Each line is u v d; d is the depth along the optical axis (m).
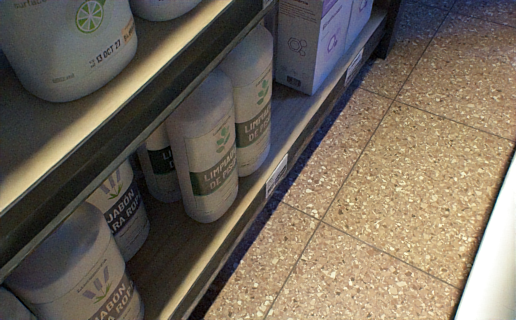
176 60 0.359
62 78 0.311
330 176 0.816
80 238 0.393
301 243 0.737
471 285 0.451
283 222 0.760
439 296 0.686
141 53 0.360
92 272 0.419
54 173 0.295
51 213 0.308
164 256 0.614
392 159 0.837
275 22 0.732
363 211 0.772
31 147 0.304
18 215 0.285
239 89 0.557
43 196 0.295
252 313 0.671
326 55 0.769
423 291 0.690
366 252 0.727
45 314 0.414
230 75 0.542
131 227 0.579
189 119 0.488
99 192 0.495
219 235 0.632
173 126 0.502
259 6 0.443
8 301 0.370
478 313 0.436
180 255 0.615
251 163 0.672
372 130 0.879
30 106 0.326
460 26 1.058
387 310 0.673
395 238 0.742
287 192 0.796
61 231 0.383
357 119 0.897
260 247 0.733
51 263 0.380
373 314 0.670
